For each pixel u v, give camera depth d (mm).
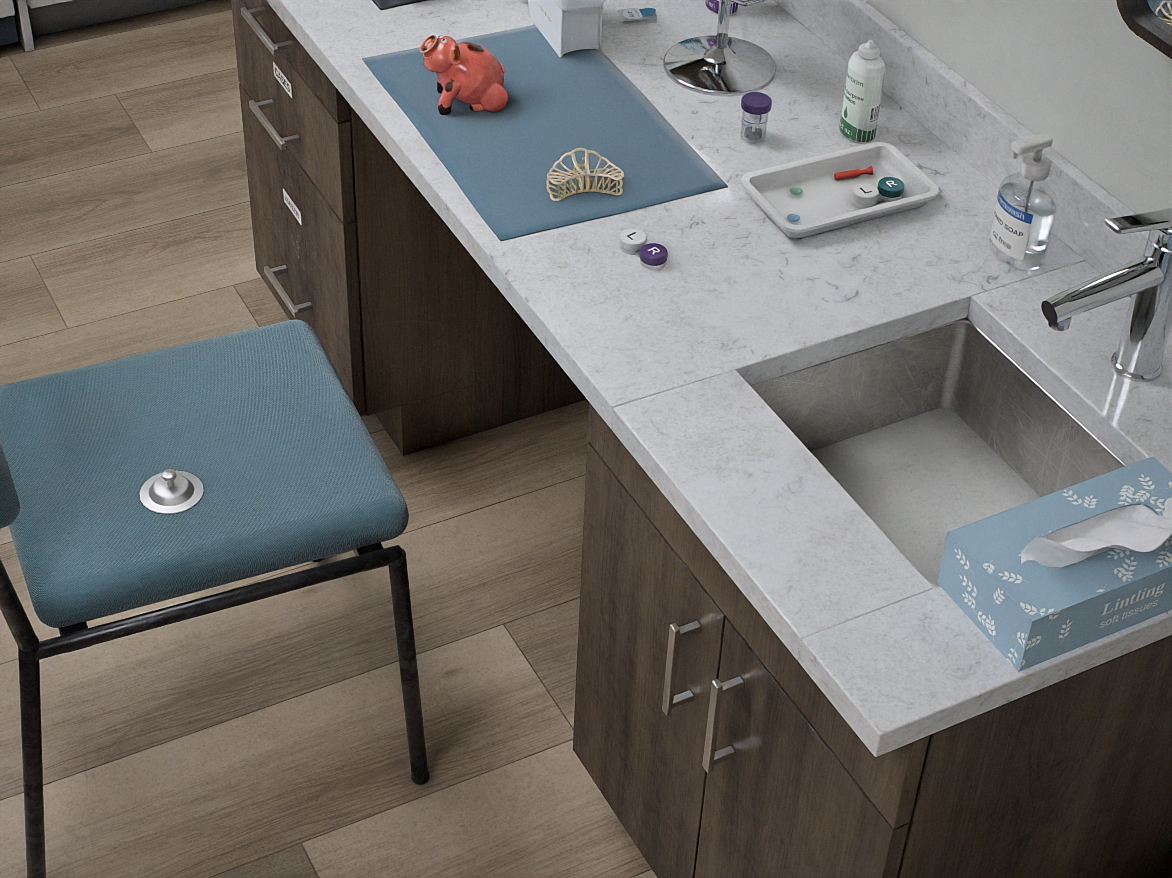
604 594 2138
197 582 2126
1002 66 2146
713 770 2001
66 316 3177
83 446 2244
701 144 2232
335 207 2634
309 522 2163
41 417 2280
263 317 3195
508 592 2732
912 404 2081
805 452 1825
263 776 2465
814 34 2438
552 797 2457
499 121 2250
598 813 2441
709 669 1936
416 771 2448
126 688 2569
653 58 2379
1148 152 1972
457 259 2757
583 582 2186
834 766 1744
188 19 3944
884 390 2046
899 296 2020
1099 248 2054
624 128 2249
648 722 2129
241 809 2424
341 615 2686
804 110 2298
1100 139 2033
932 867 1753
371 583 2735
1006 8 2111
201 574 2122
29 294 3219
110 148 3567
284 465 2232
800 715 1778
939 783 1662
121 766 2469
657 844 2212
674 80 2335
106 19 3921
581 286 2012
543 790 2465
